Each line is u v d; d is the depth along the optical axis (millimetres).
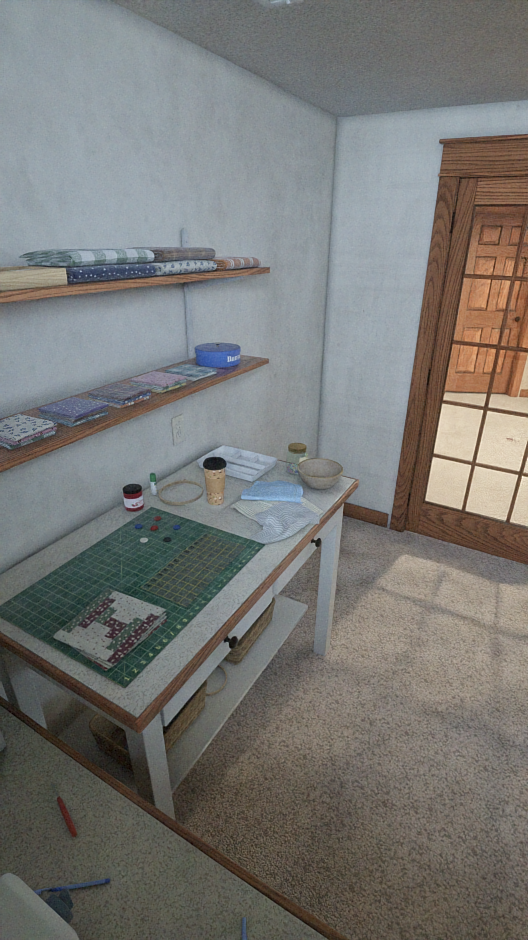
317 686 2084
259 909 777
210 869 828
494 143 2154
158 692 998
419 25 1358
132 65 1339
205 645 1116
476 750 1818
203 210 1744
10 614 1193
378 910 1368
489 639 2334
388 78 1829
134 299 1559
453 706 1994
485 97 2037
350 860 1486
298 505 1658
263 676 2130
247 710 1974
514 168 2152
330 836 1548
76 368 1426
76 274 1078
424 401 2794
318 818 1599
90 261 1098
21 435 1063
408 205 2447
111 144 1345
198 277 1397
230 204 1870
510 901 1383
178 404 1882
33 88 1121
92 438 1543
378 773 1739
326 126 2376
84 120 1255
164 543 1480
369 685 2090
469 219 2336
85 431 1167
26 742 1037
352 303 2788
